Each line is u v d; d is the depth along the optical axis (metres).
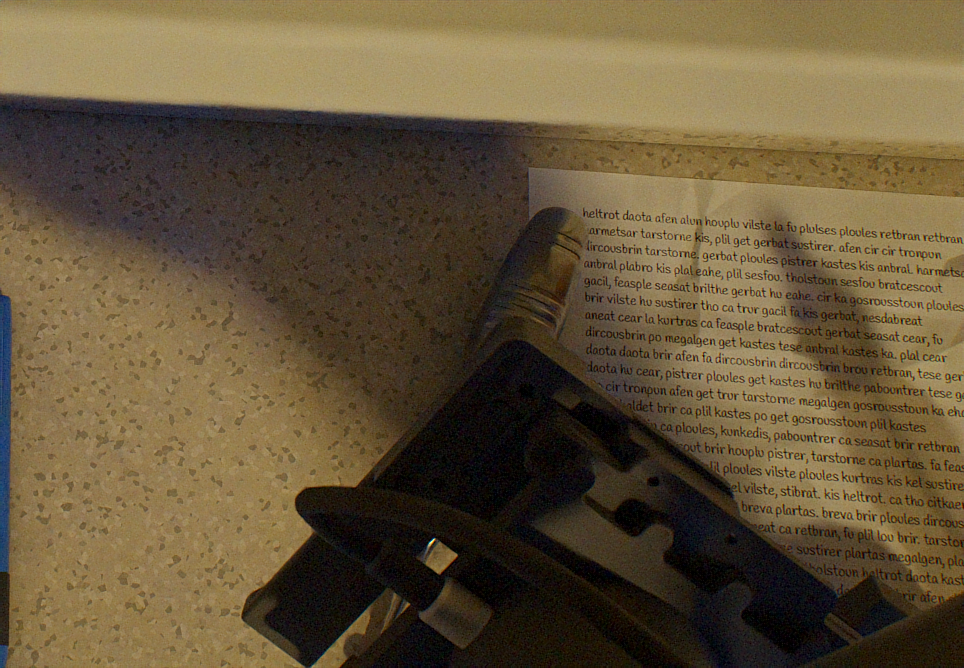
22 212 0.651
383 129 0.662
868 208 0.648
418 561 0.368
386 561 0.365
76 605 0.597
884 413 0.619
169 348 0.631
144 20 0.146
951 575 0.598
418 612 0.378
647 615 0.353
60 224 0.649
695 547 0.362
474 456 0.380
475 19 0.145
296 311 0.636
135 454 0.616
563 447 0.363
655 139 0.653
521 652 0.344
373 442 0.617
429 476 0.384
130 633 0.593
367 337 0.632
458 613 0.364
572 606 0.309
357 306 0.636
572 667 0.333
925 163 0.655
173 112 0.658
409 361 0.628
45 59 0.151
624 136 0.652
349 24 0.145
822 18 0.145
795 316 0.633
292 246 0.645
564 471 0.360
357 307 0.636
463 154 0.658
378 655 0.382
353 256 0.643
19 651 0.591
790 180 0.653
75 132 0.663
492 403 0.376
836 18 0.145
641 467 0.360
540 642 0.344
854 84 0.146
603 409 0.370
